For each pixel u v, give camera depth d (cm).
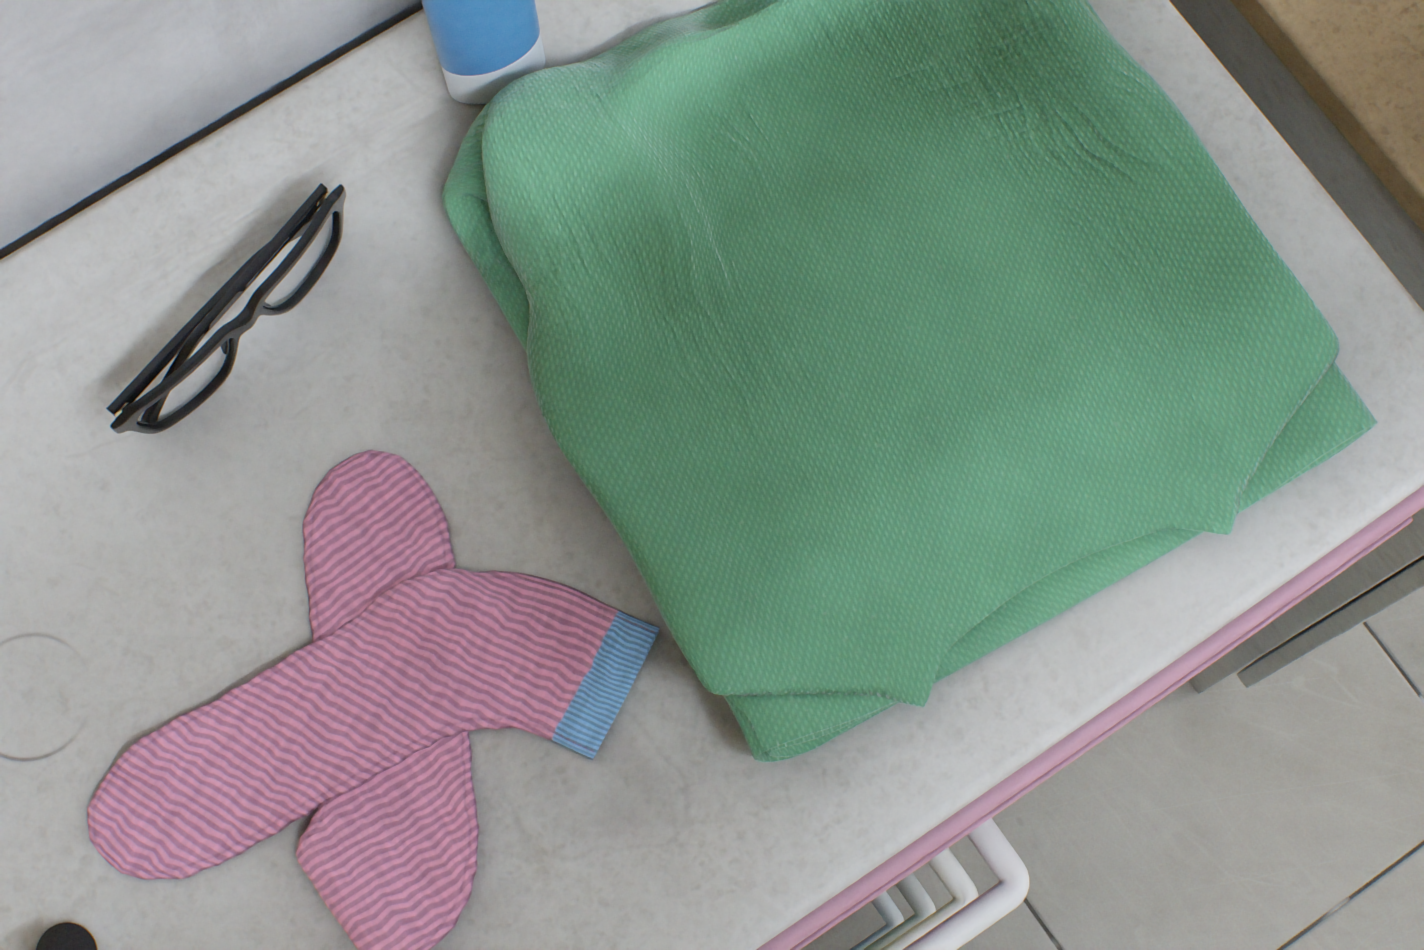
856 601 81.2
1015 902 87.8
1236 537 83.3
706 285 83.5
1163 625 82.3
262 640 82.1
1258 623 86.8
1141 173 84.3
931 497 82.6
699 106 85.1
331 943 78.8
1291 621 141.9
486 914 79.1
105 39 80.1
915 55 86.5
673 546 79.1
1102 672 81.8
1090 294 84.4
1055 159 85.7
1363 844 168.3
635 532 78.9
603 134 81.8
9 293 86.3
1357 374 85.3
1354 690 171.9
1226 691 171.9
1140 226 84.5
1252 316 82.5
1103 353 83.9
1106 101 84.7
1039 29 85.1
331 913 79.1
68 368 85.3
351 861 78.4
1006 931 166.4
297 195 87.5
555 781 80.5
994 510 82.6
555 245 81.1
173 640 82.1
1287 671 172.4
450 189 84.7
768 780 80.6
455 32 82.2
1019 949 166.0
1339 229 87.1
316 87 88.9
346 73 89.1
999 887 88.1
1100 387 83.7
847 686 79.9
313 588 82.3
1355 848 168.2
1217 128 88.4
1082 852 168.2
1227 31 101.2
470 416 84.7
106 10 78.5
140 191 87.6
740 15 88.3
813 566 81.4
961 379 83.8
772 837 79.9
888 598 81.4
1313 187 87.7
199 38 84.2
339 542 82.8
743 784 80.5
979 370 83.9
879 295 84.1
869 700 80.1
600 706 80.9
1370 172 96.8
